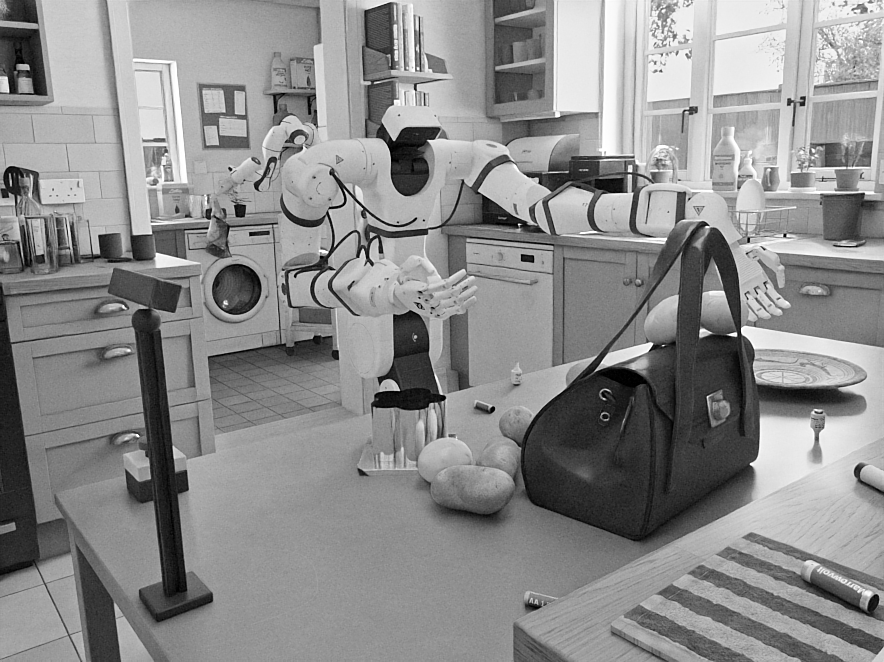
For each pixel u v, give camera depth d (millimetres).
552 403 1007
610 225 1595
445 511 1013
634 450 913
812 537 605
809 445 1215
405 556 898
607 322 3115
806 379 1528
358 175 1681
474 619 770
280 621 774
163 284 698
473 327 3805
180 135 5324
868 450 781
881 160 2736
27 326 2264
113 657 1140
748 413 1068
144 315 742
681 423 923
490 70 3851
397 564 880
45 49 2524
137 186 2938
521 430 1128
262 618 780
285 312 4984
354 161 1658
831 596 514
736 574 545
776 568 551
